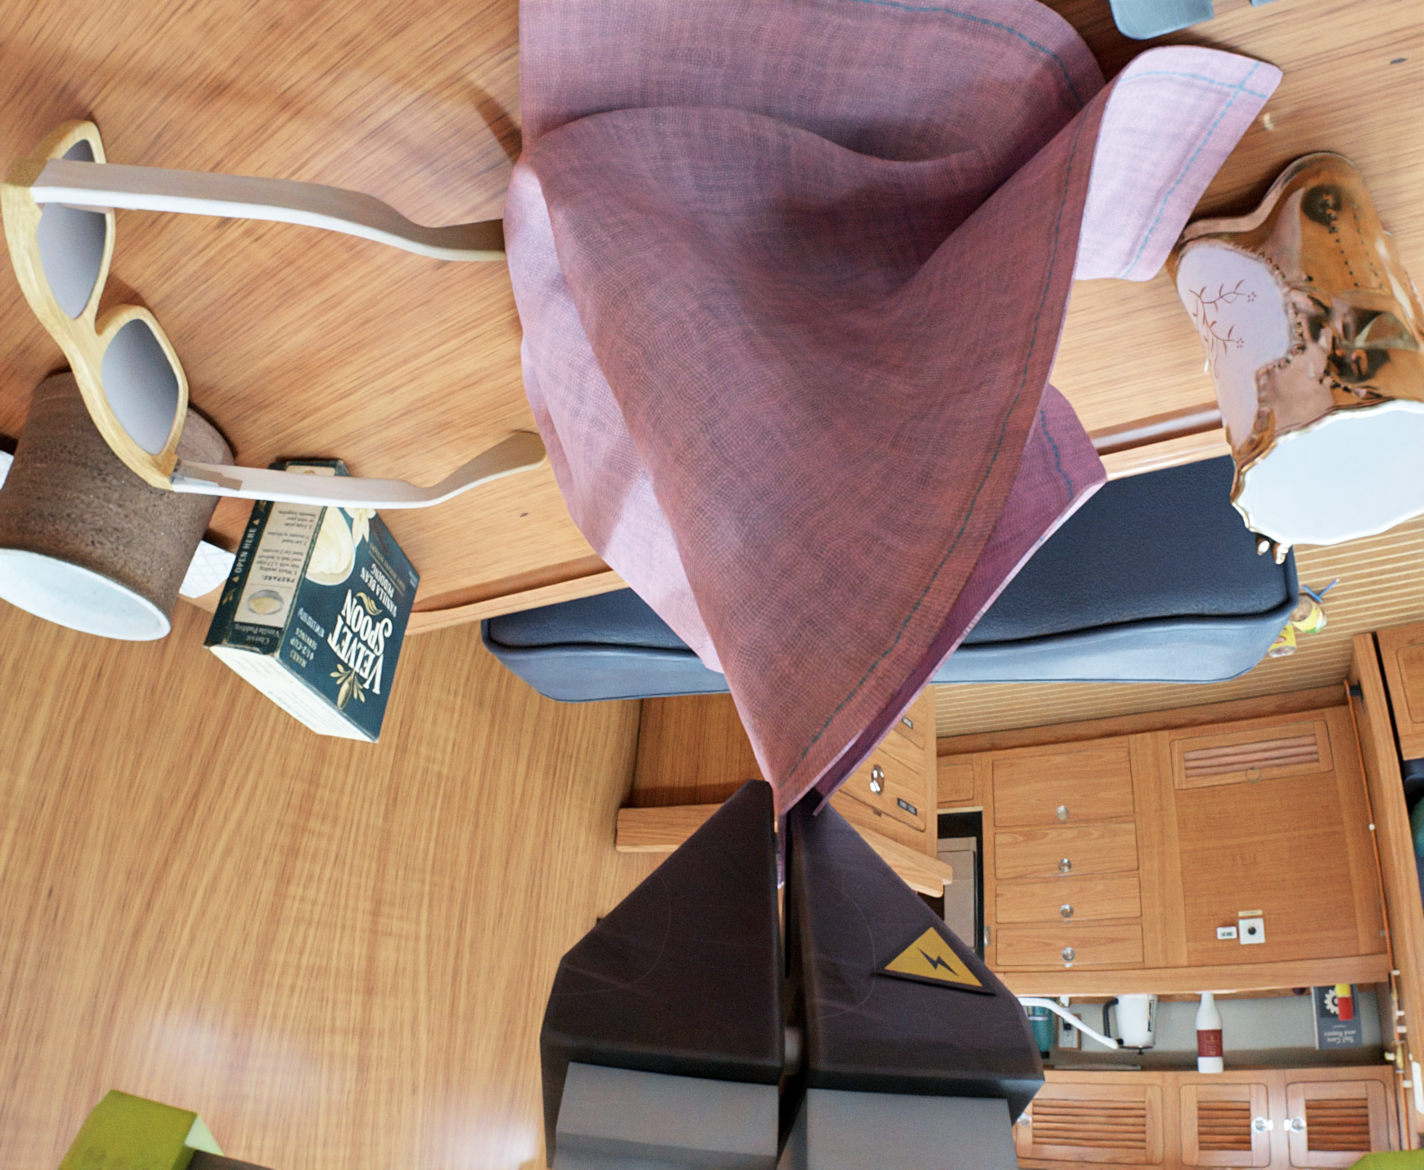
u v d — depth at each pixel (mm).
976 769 3091
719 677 515
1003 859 2899
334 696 359
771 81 189
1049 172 166
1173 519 420
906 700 135
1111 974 2543
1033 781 2958
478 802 683
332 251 246
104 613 333
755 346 172
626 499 203
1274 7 156
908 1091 88
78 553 275
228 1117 456
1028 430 139
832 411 175
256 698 540
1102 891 2674
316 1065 514
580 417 202
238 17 177
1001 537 168
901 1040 90
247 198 185
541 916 714
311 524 335
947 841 3084
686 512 155
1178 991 2412
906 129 196
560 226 172
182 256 248
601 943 101
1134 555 427
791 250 223
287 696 356
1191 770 2681
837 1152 82
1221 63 168
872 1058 88
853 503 159
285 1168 476
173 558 310
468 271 252
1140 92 176
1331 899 2281
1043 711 2940
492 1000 650
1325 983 2191
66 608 326
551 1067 89
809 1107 86
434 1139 573
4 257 247
